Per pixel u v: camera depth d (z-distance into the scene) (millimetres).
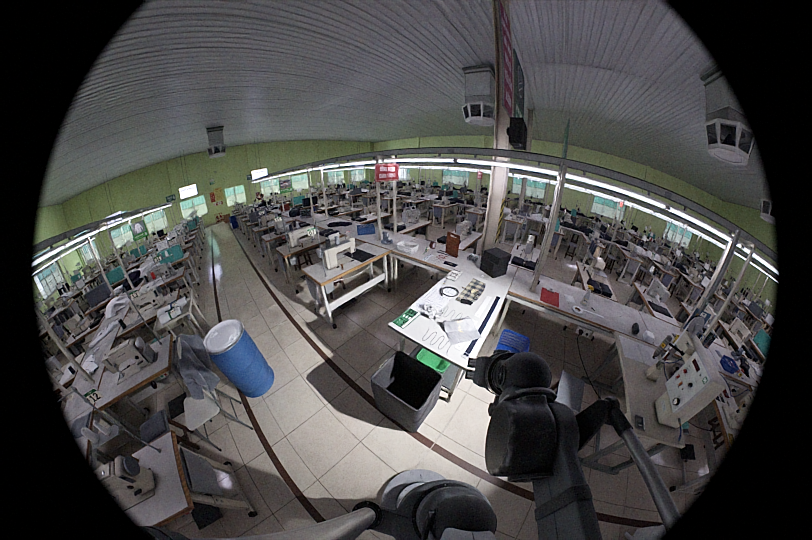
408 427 1283
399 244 2933
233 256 4525
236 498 545
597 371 1373
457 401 1598
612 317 1426
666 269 2390
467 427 1354
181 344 773
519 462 122
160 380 831
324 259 2307
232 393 1391
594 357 1762
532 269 2389
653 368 684
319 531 82
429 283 3481
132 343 624
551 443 123
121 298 1158
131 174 3650
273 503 631
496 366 309
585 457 770
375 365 1989
